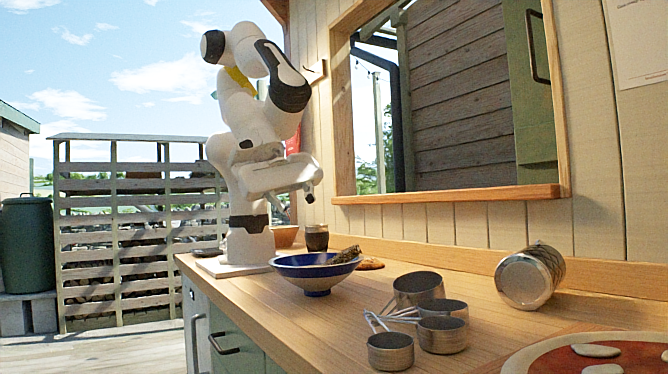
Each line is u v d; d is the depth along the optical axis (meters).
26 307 3.213
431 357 0.431
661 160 0.556
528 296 0.573
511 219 0.810
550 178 0.837
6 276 3.061
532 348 0.371
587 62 0.657
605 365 0.313
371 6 1.312
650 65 0.563
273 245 1.160
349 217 1.382
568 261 0.684
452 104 1.962
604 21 0.629
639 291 0.572
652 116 0.566
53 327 3.185
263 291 0.804
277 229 1.508
